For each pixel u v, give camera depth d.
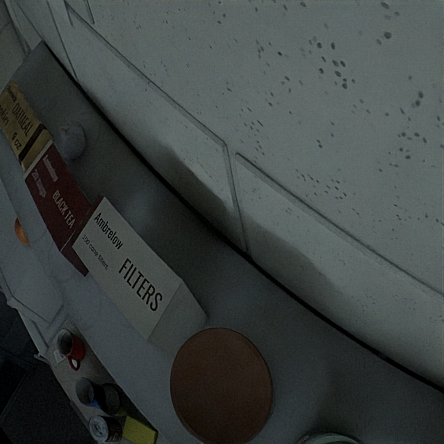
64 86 0.575
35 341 0.922
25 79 0.583
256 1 0.174
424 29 0.126
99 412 0.799
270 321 0.387
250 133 0.248
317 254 0.294
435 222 0.179
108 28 0.322
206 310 0.391
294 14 0.163
